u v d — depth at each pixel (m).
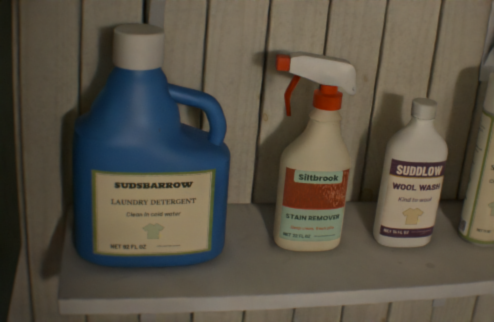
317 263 0.929
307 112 1.041
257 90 1.010
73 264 0.853
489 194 0.990
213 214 0.871
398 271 0.931
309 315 1.176
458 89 1.091
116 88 0.802
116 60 0.802
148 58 0.797
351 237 1.004
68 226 0.935
